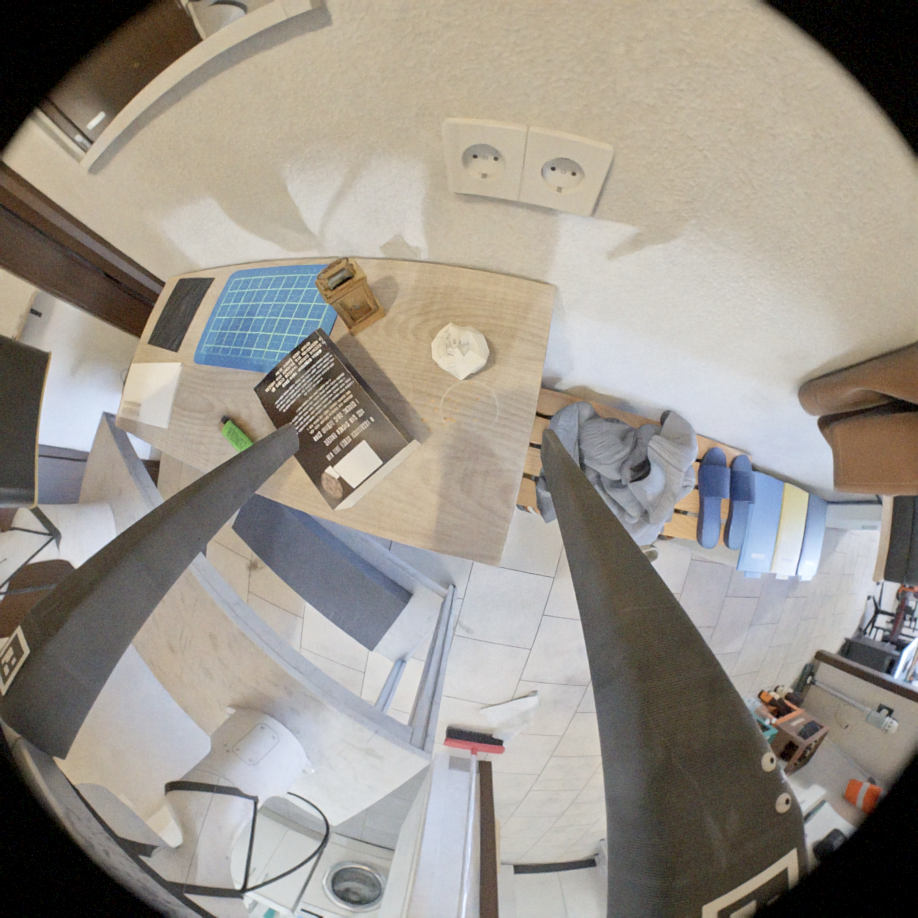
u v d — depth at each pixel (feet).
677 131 0.313
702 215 0.516
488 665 3.533
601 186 0.565
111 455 1.207
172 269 1.238
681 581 3.497
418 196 0.795
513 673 3.498
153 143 0.310
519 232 0.884
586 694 3.380
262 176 0.663
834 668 2.052
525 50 0.239
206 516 0.208
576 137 0.446
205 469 1.085
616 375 1.765
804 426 1.237
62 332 1.534
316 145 0.562
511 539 3.722
